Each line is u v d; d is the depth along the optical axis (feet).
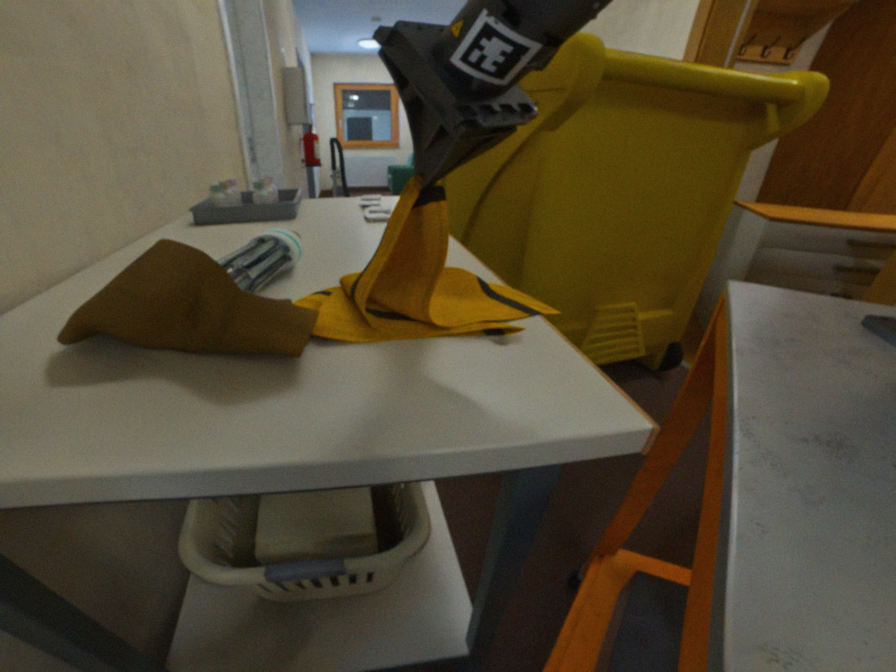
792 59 6.718
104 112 2.001
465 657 1.956
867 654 0.377
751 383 0.854
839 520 0.522
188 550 1.722
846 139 6.503
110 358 1.023
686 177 3.963
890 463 0.623
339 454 0.733
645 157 3.663
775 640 0.386
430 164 1.044
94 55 1.937
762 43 6.490
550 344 1.128
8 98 1.408
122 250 2.072
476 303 1.375
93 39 1.941
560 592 2.934
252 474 0.709
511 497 1.066
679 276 4.798
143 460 0.695
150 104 2.525
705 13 4.414
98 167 1.948
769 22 6.319
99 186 1.958
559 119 2.985
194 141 3.359
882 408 0.767
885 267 3.166
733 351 0.996
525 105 0.913
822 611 0.412
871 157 6.224
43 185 1.556
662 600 1.950
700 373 1.679
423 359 1.046
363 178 23.501
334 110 21.607
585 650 1.984
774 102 3.372
